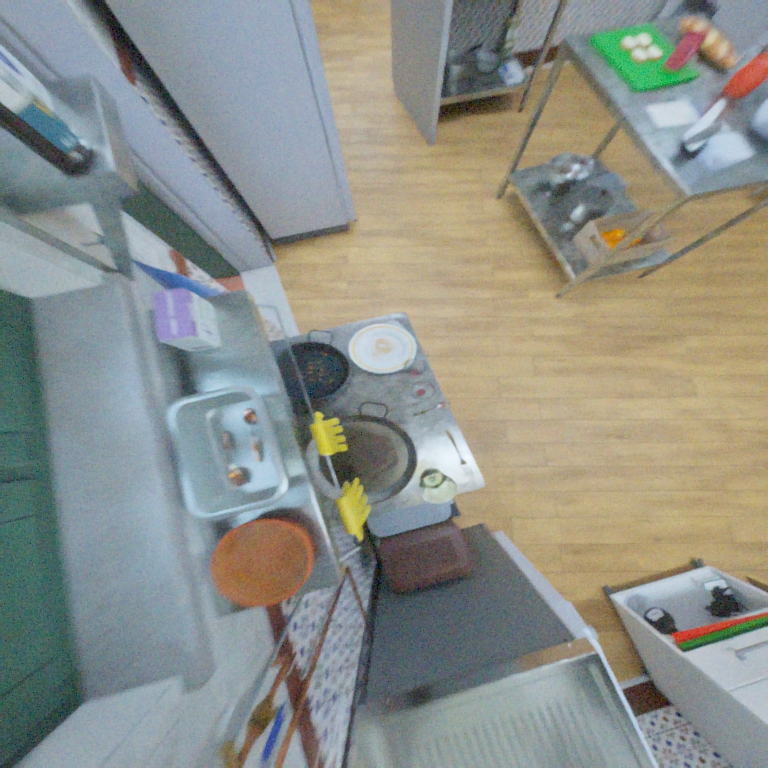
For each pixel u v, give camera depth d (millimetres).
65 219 460
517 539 1542
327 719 585
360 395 870
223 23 899
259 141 1264
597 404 1715
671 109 1103
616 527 1557
